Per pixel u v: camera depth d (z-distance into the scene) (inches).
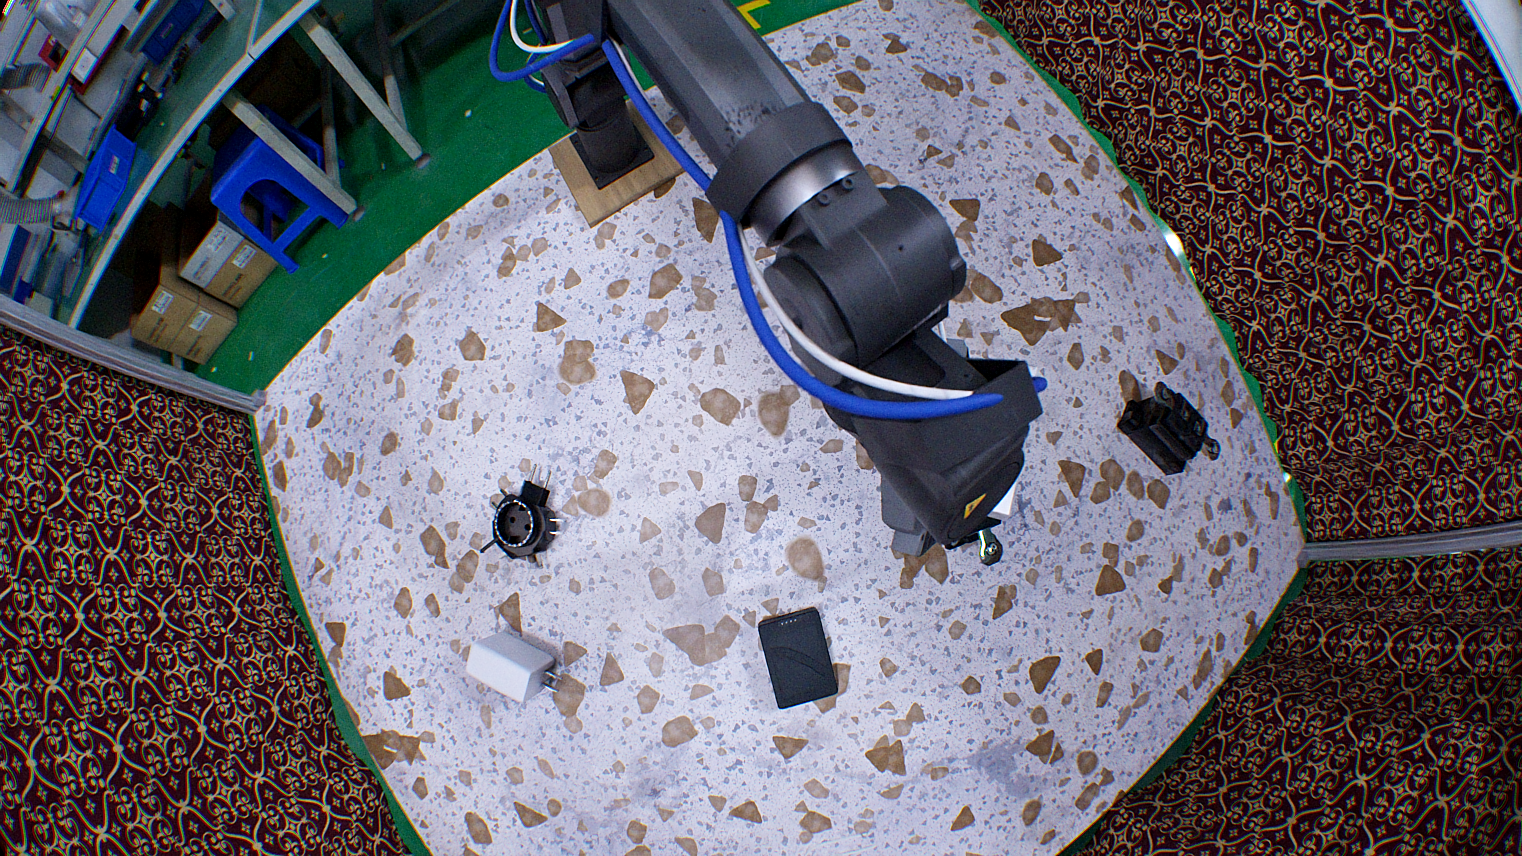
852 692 20.53
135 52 21.84
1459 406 8.23
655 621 20.97
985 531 18.37
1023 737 20.09
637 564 21.33
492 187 24.18
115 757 5.28
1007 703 20.37
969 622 20.98
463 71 59.57
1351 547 16.81
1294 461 20.93
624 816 19.51
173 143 23.95
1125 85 21.17
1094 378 22.70
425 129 57.90
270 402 22.34
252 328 53.48
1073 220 24.07
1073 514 21.69
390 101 51.43
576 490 21.78
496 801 19.41
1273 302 19.42
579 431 22.18
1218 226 20.72
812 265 7.68
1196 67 16.22
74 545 6.93
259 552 19.46
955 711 20.35
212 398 18.48
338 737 19.21
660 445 22.10
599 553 21.38
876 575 21.31
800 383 7.74
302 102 57.93
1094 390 22.61
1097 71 22.80
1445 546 9.51
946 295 8.42
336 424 22.16
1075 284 23.47
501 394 22.42
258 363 52.61
